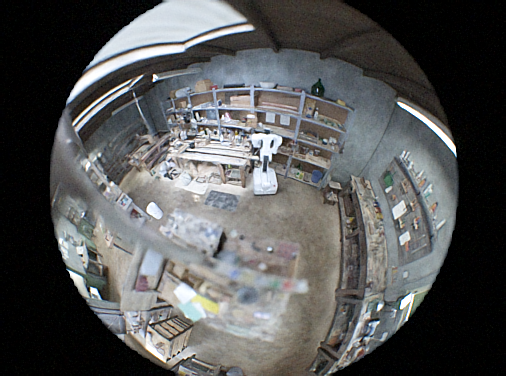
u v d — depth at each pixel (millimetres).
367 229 1238
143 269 662
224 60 1650
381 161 1479
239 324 654
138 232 269
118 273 1009
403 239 606
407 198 720
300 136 2147
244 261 1169
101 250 1123
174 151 2440
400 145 876
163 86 2584
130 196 2688
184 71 1256
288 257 1183
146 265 753
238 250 1254
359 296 867
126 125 2920
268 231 2229
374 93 919
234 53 1431
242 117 2743
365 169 2069
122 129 2773
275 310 781
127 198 1667
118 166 3101
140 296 482
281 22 288
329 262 1700
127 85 741
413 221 492
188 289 880
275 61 1427
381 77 427
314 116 1892
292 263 1002
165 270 995
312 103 1788
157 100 3222
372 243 1069
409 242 460
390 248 830
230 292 922
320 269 1641
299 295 1364
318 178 2682
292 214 2457
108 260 1073
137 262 639
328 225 2227
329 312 976
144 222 2047
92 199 95
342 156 2296
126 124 2897
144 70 584
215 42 750
